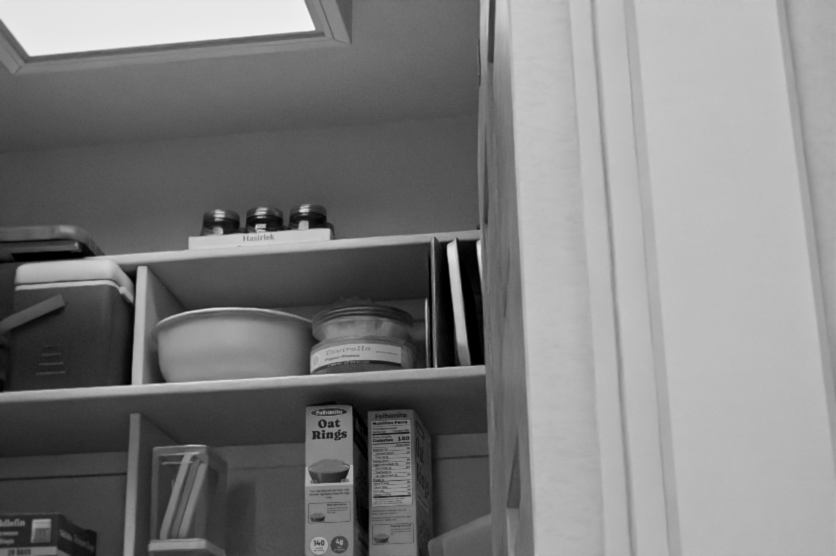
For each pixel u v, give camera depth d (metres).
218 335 2.362
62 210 2.907
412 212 2.804
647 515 0.520
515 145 0.719
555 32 0.740
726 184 0.543
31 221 2.908
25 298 2.427
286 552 2.602
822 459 0.503
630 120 0.575
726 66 0.561
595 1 0.597
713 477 0.506
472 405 2.429
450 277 2.357
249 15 2.325
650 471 0.525
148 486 2.442
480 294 2.706
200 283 2.615
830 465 0.502
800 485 0.501
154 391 2.327
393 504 2.302
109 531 2.659
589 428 0.666
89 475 2.689
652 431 0.530
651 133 0.555
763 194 0.540
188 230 2.854
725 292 0.529
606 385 0.585
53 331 2.400
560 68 0.732
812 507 0.497
